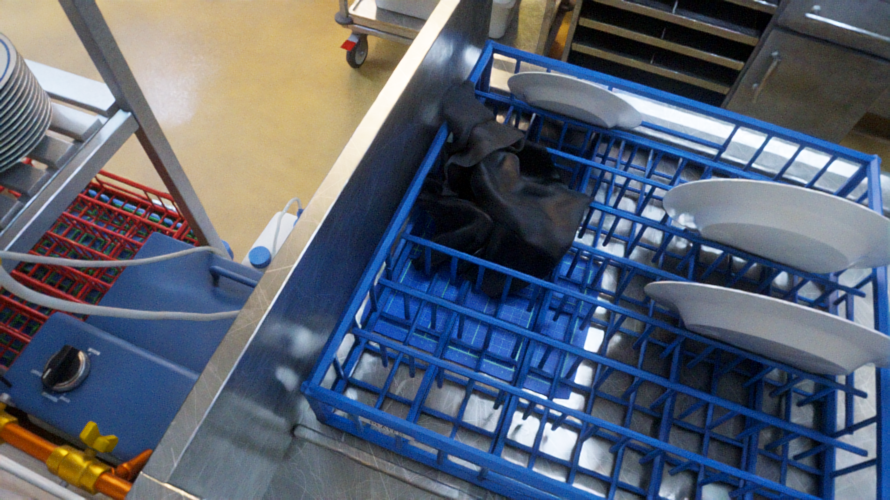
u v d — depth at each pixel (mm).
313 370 481
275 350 431
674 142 755
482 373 587
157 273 931
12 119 780
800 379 524
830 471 528
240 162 1854
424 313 618
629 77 1895
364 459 524
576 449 540
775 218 489
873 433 565
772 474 542
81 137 873
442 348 581
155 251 953
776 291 644
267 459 494
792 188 454
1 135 776
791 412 575
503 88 793
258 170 1839
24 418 1386
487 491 526
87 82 934
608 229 689
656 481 517
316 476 527
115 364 744
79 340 760
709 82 1663
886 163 1974
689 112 794
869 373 601
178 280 926
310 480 525
